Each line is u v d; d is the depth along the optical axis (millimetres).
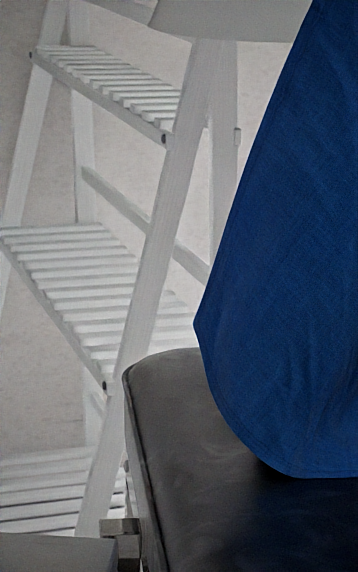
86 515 1585
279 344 804
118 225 2295
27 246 2050
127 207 1925
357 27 783
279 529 748
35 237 2100
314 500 782
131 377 1004
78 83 1836
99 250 2038
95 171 2252
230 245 849
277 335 804
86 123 2147
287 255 804
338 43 785
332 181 794
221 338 843
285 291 803
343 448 842
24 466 2227
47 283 1873
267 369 806
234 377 820
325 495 789
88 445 2314
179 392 943
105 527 932
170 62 2245
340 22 783
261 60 2303
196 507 775
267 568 707
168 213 1507
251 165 828
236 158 1529
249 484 803
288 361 803
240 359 819
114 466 1578
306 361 803
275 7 1212
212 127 1509
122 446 1574
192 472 819
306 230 799
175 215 1511
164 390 947
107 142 2245
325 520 759
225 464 830
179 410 912
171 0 1258
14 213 2167
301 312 801
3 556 674
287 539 737
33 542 689
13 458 2256
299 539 737
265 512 768
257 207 824
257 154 823
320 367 808
